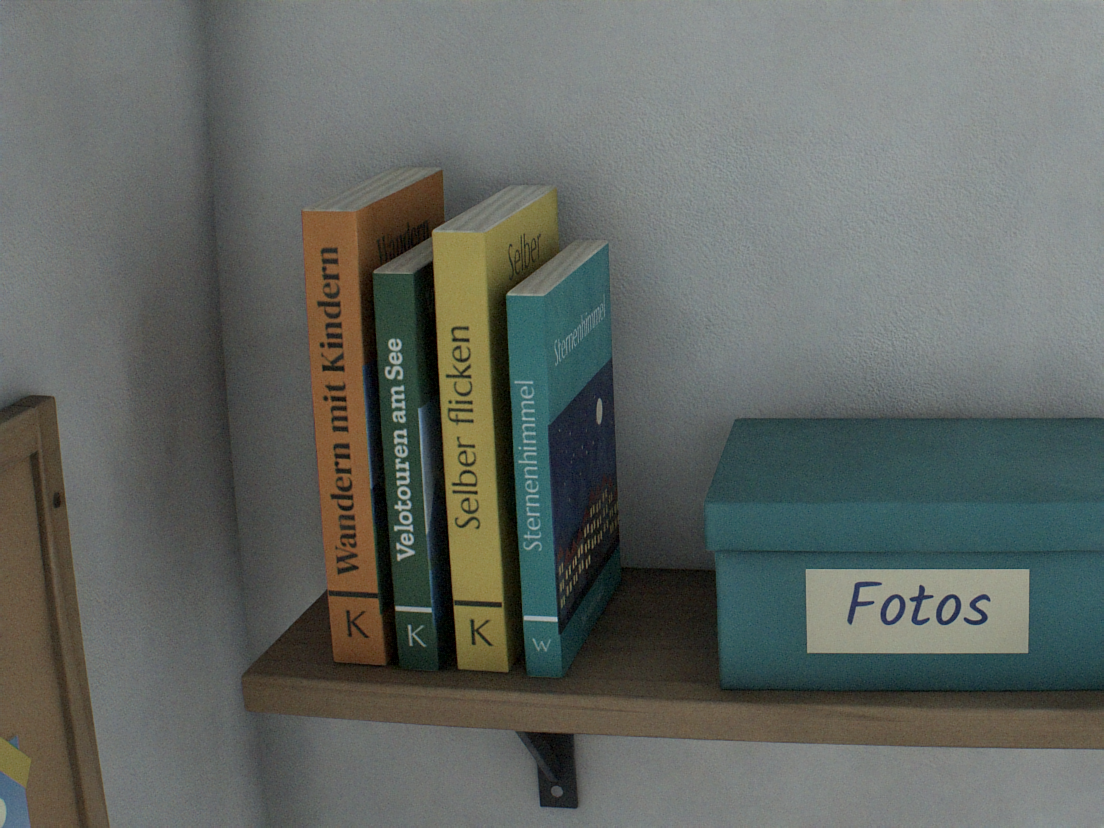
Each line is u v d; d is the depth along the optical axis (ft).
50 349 3.101
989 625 3.206
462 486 3.244
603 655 3.382
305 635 3.438
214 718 3.739
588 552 3.475
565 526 3.304
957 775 3.874
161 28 3.534
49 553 2.981
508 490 3.310
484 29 3.703
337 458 3.252
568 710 3.207
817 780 3.897
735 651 3.222
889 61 3.660
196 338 3.708
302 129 3.759
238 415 3.862
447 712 3.224
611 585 3.663
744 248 3.734
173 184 3.600
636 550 3.845
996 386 3.742
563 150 3.729
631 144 3.718
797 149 3.697
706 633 3.491
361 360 3.222
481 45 3.708
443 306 3.197
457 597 3.276
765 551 3.193
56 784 2.983
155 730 3.460
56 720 3.000
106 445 3.306
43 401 2.975
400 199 3.414
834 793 3.899
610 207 3.740
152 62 3.498
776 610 3.209
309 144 3.762
